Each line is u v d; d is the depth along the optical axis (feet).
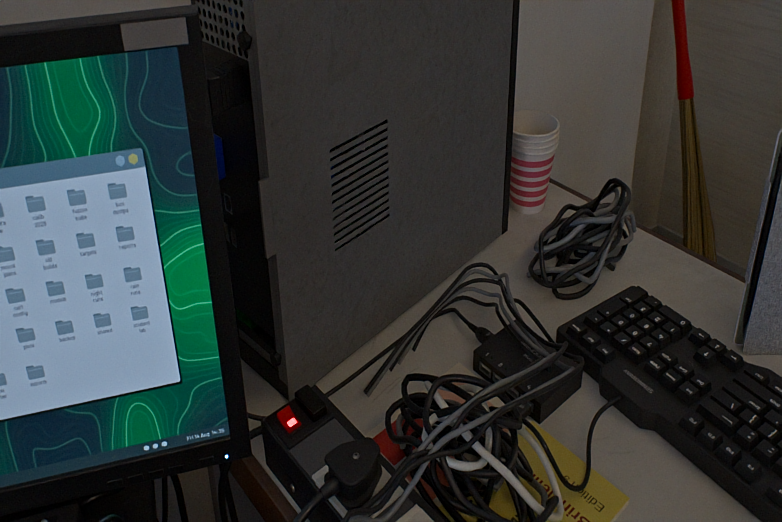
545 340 2.364
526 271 2.908
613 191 3.062
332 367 2.455
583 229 2.937
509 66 2.799
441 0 2.388
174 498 2.842
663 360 2.351
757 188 6.779
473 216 2.884
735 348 2.520
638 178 7.187
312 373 2.384
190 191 1.705
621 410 2.279
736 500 2.015
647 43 4.295
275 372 2.356
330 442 2.027
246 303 2.360
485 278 2.685
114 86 1.569
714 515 1.989
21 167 1.582
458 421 1.866
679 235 7.536
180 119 1.634
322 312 2.342
